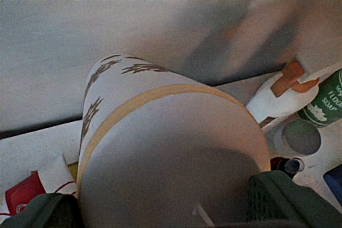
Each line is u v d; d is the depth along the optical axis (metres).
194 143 0.085
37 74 0.352
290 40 0.491
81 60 0.353
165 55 0.406
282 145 0.462
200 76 0.516
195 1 0.315
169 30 0.352
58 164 0.409
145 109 0.084
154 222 0.085
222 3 0.334
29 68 0.335
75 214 0.091
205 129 0.087
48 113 0.464
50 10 0.263
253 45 0.464
